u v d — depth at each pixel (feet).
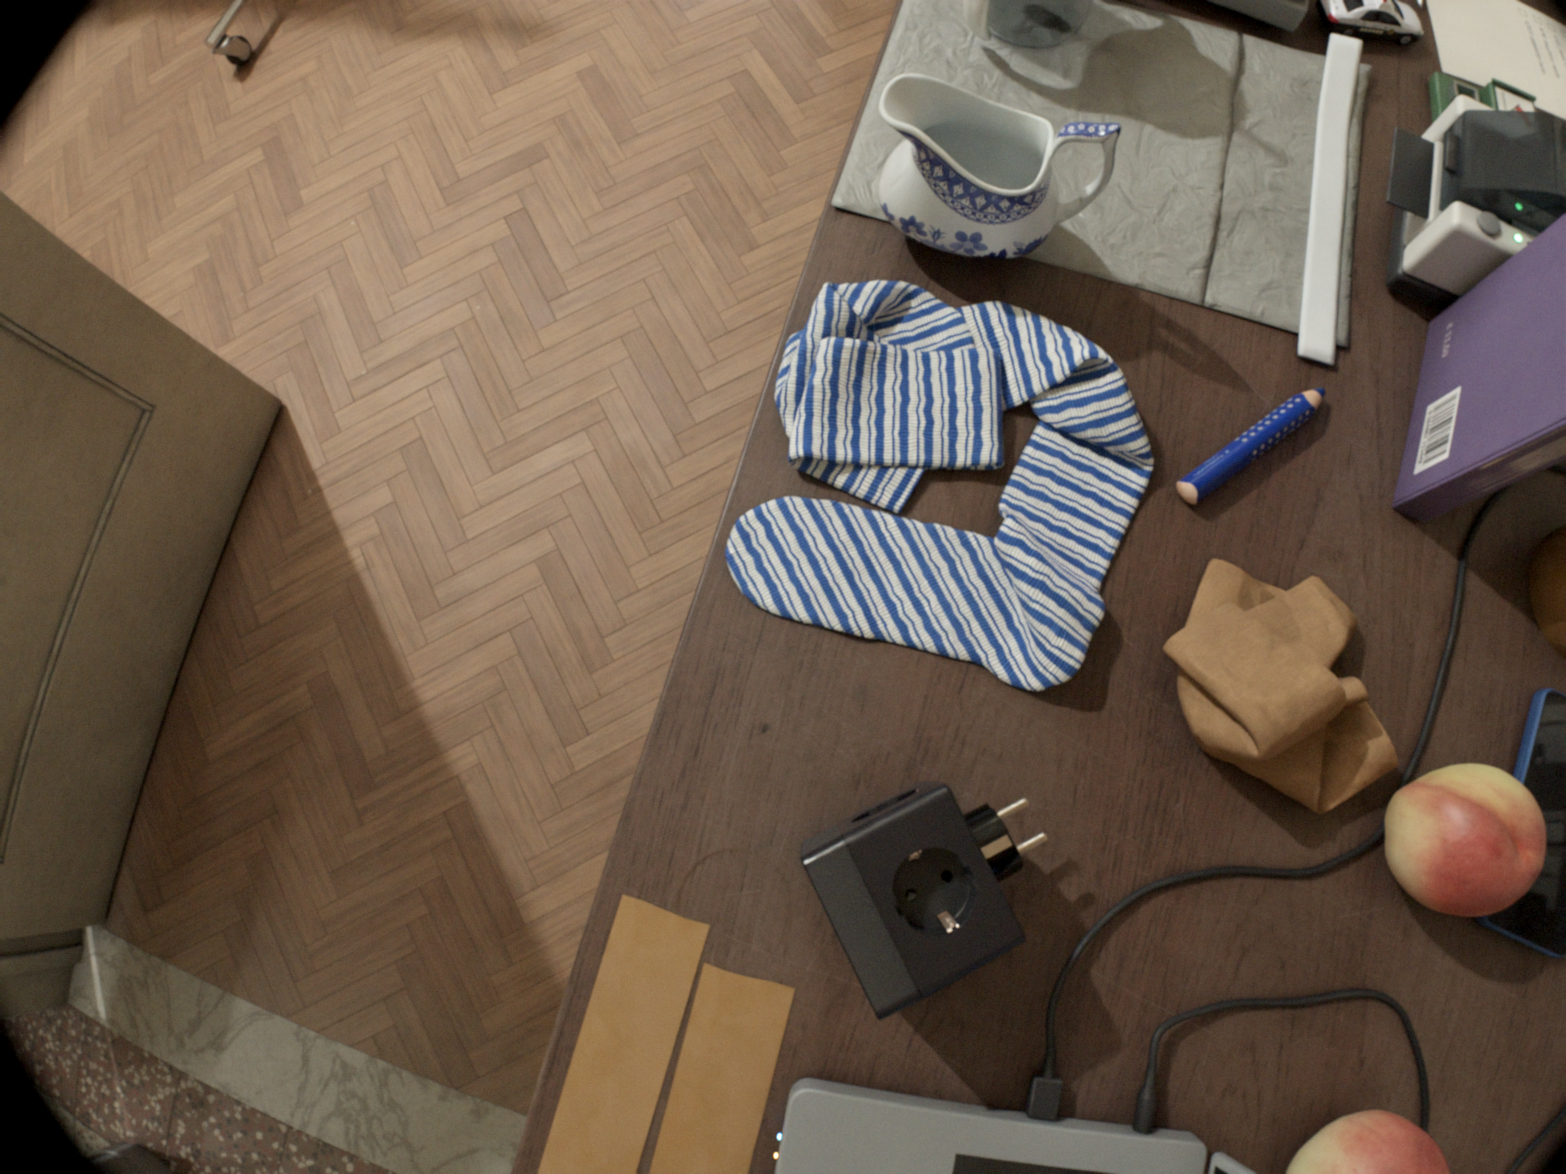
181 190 4.582
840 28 4.791
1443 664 1.485
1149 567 1.540
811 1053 1.352
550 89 4.696
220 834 3.741
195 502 3.770
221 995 3.568
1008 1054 1.351
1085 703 1.484
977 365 1.573
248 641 3.955
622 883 1.415
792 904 1.407
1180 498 1.571
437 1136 3.446
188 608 3.876
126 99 4.783
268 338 4.334
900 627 1.501
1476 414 1.377
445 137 4.625
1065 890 1.411
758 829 1.435
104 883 3.584
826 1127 1.270
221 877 3.695
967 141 1.600
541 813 3.776
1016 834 1.433
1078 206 1.526
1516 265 1.383
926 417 1.556
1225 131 1.748
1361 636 1.510
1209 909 1.402
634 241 4.448
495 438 4.192
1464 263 1.503
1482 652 1.502
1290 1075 1.335
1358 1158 1.133
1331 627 1.438
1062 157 1.744
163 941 3.619
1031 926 1.398
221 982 3.582
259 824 3.754
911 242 1.696
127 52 4.896
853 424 1.557
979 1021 1.363
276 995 3.575
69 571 3.148
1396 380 1.630
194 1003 3.556
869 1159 1.258
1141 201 1.710
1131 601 1.526
